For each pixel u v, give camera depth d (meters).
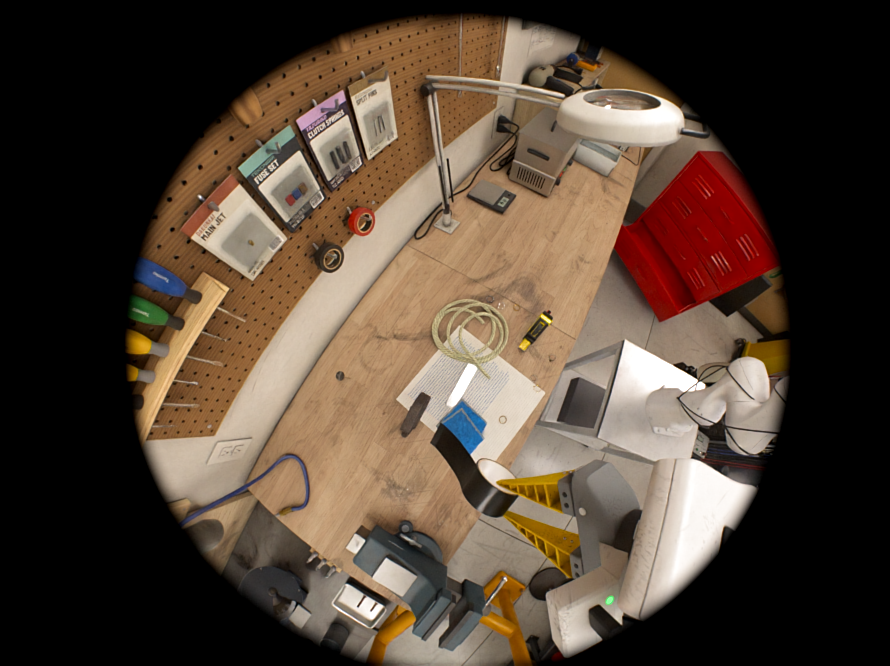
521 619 1.125
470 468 0.264
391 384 0.632
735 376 0.433
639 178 1.468
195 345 0.272
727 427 0.426
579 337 1.620
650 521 0.066
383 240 0.633
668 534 0.058
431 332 0.670
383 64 0.270
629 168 0.897
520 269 0.726
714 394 0.487
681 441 0.704
